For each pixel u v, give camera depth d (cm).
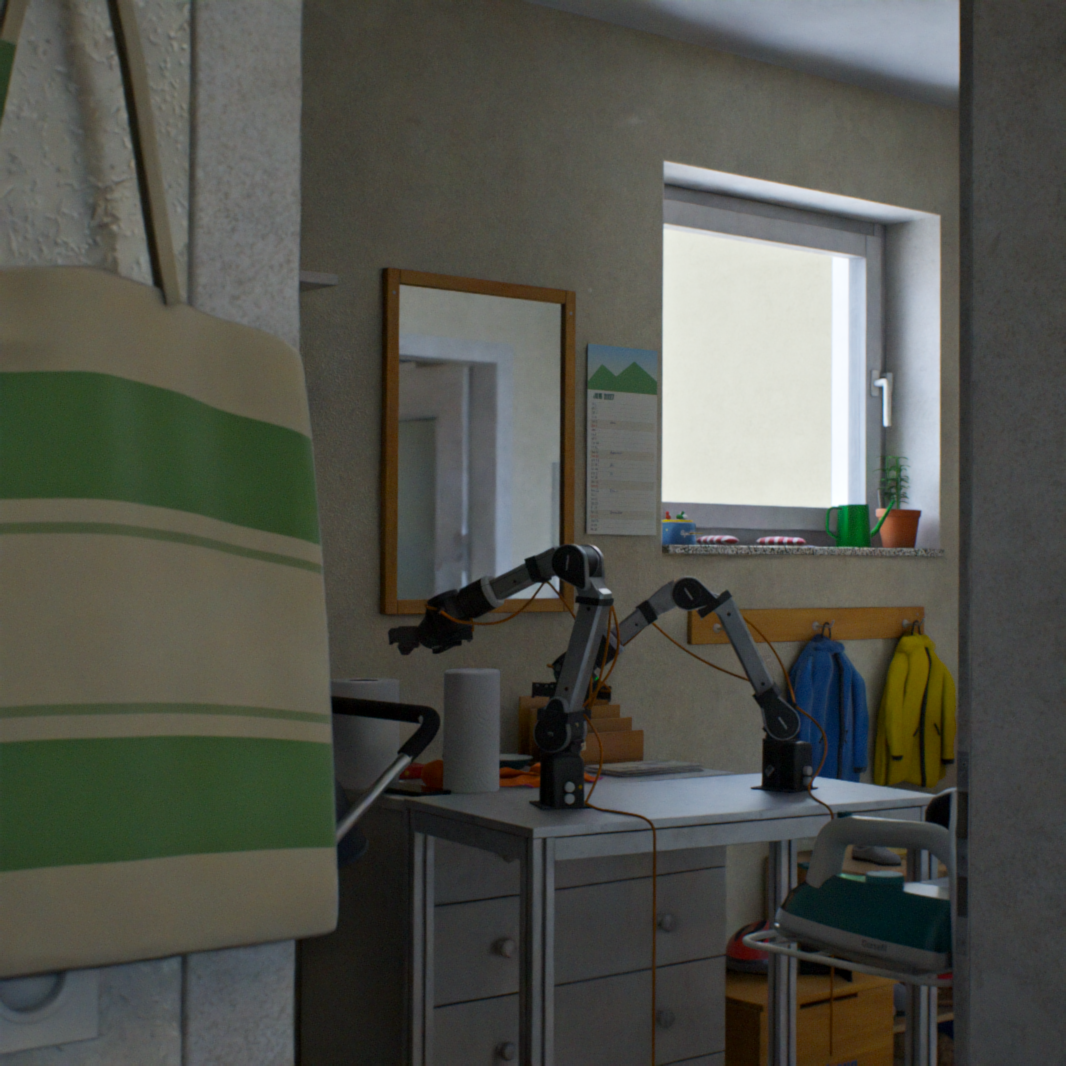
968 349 175.7
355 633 372.9
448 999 336.6
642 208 423.5
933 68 455.5
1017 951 168.9
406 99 381.9
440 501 385.0
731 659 440.5
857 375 498.0
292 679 106.2
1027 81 169.4
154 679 99.8
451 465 386.9
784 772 333.6
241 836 103.5
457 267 389.9
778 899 360.2
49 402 96.2
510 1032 345.6
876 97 475.5
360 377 374.2
